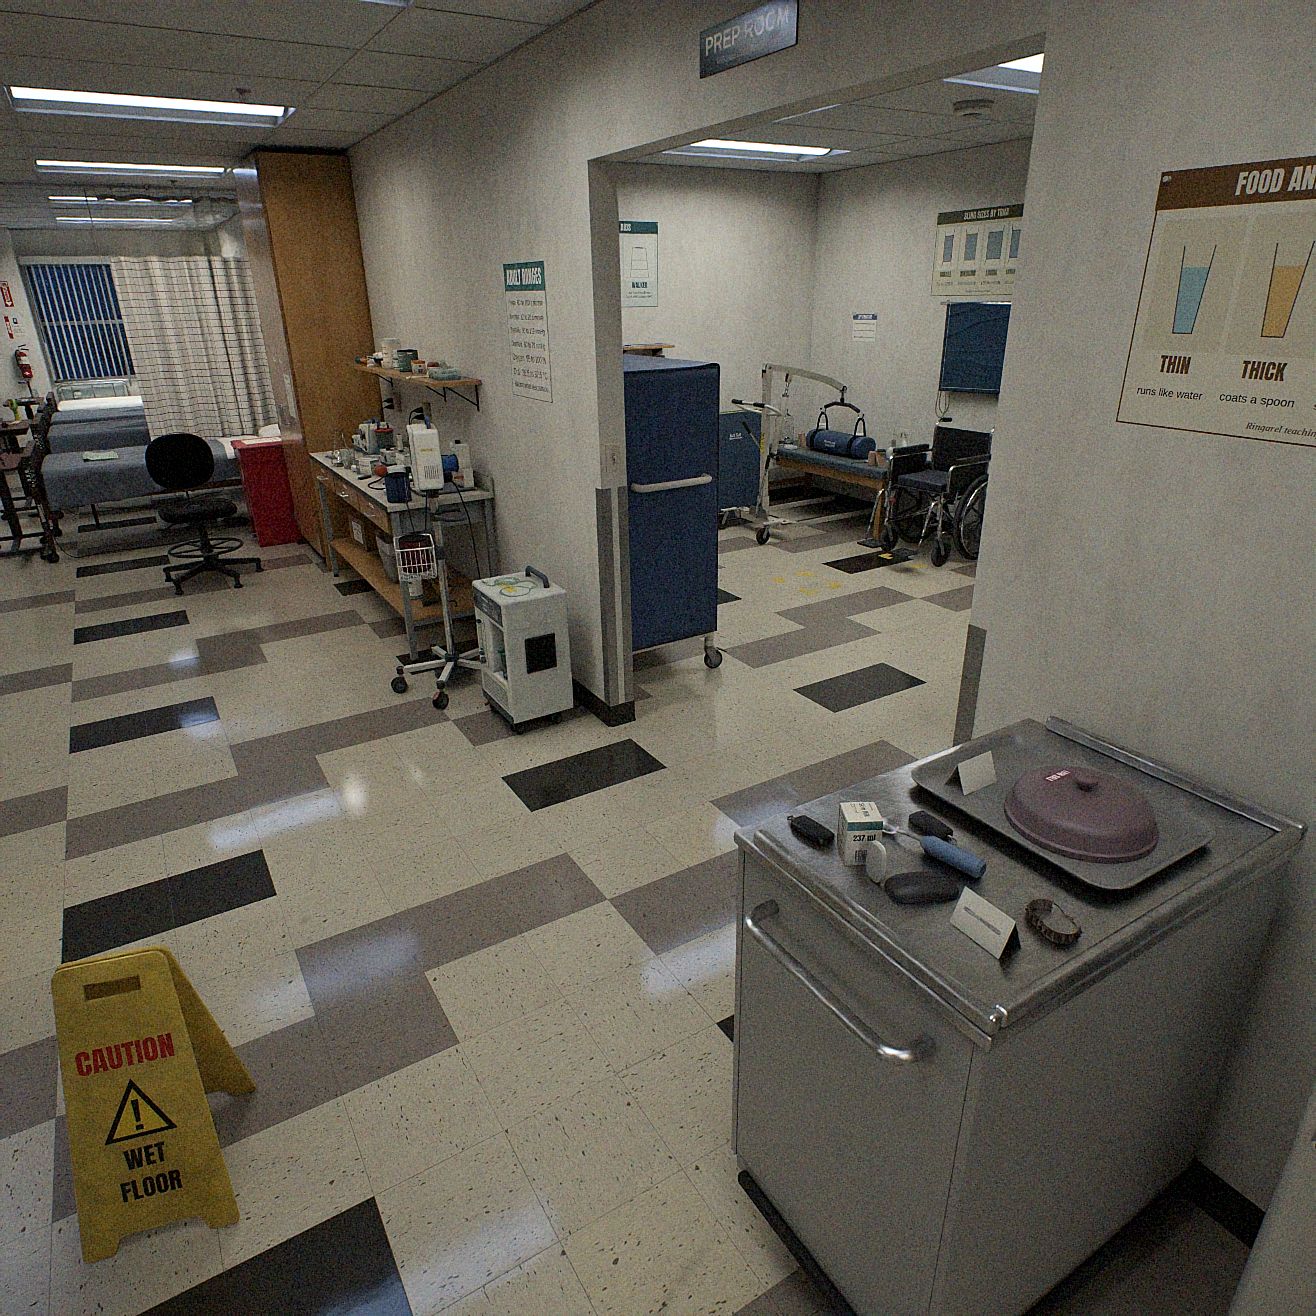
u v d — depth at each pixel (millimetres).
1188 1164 1749
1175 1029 1445
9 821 3306
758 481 7456
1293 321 1365
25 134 4766
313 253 5557
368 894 2864
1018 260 1743
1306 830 1434
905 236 6573
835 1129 1449
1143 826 1403
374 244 5435
